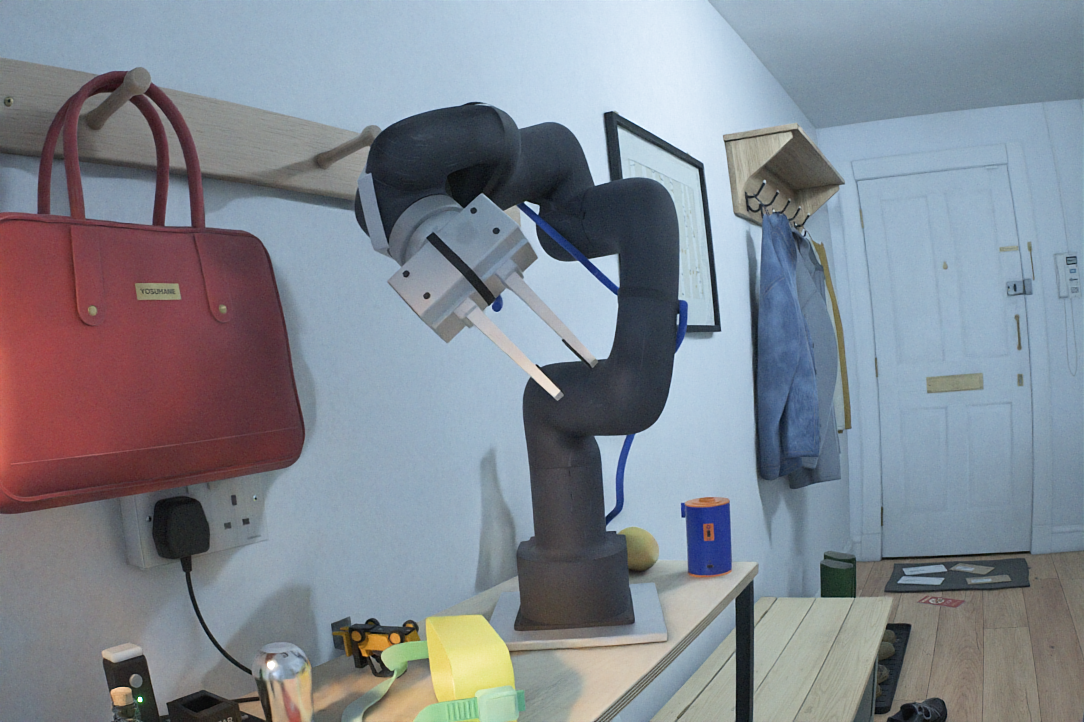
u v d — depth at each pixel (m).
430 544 0.976
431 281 0.662
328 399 0.848
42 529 0.545
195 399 0.541
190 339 0.546
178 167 0.671
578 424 0.815
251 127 0.748
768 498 2.374
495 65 1.188
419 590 0.949
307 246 0.835
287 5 0.815
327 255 0.861
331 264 0.865
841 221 3.839
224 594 0.701
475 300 0.677
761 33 2.593
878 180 3.718
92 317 0.479
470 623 0.652
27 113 0.531
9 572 0.512
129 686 0.507
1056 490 3.251
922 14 2.327
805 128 3.581
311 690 0.582
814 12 2.386
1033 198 3.273
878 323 3.761
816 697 1.415
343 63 0.894
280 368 0.632
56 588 0.548
